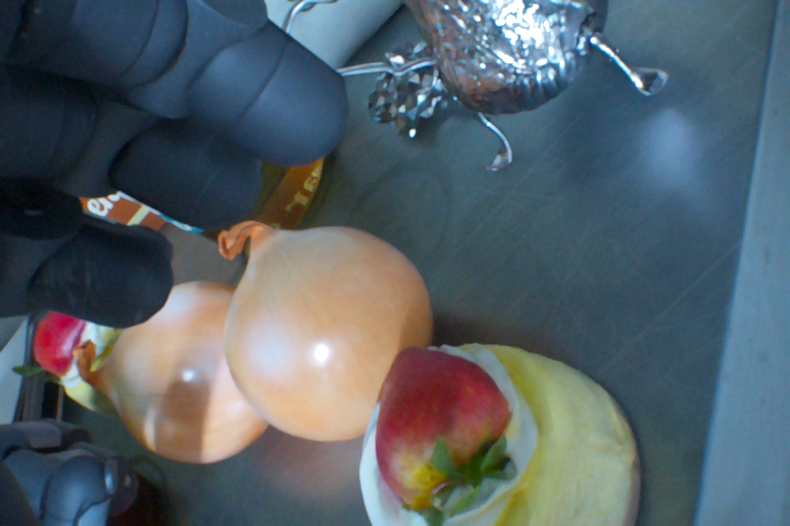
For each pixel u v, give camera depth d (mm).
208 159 117
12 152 103
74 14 84
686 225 279
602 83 335
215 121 104
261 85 101
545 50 298
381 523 256
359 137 454
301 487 368
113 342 478
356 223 422
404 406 235
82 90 106
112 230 124
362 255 307
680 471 245
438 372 239
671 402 256
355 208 428
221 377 357
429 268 366
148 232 132
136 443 495
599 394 261
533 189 339
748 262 261
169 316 363
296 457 379
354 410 302
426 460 230
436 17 300
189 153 116
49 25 83
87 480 242
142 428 365
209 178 117
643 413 262
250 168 121
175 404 355
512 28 296
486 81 308
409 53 405
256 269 314
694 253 272
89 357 374
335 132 108
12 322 728
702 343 257
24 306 124
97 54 89
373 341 296
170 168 115
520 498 233
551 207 327
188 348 355
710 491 239
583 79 344
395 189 409
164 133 114
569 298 302
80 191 117
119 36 88
